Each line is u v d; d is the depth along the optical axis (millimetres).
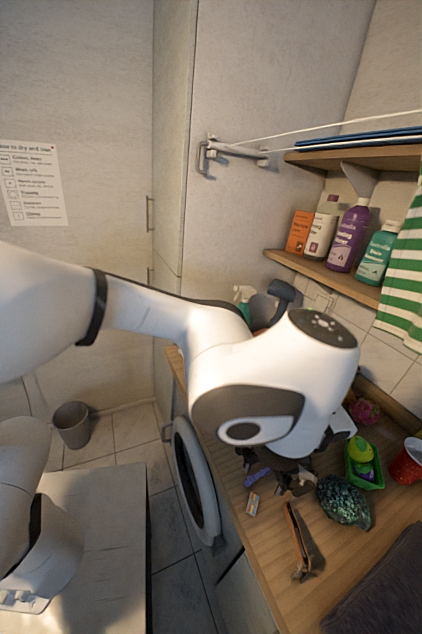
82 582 443
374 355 727
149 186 973
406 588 323
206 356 224
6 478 300
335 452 580
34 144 757
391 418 683
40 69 670
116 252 1059
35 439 363
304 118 668
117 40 704
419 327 230
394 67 566
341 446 596
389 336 679
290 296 863
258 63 551
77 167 841
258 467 534
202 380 205
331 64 616
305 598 347
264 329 560
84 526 527
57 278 166
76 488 595
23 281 142
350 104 691
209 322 266
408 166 511
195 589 880
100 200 927
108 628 392
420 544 376
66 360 1236
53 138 771
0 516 270
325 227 699
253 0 480
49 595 407
